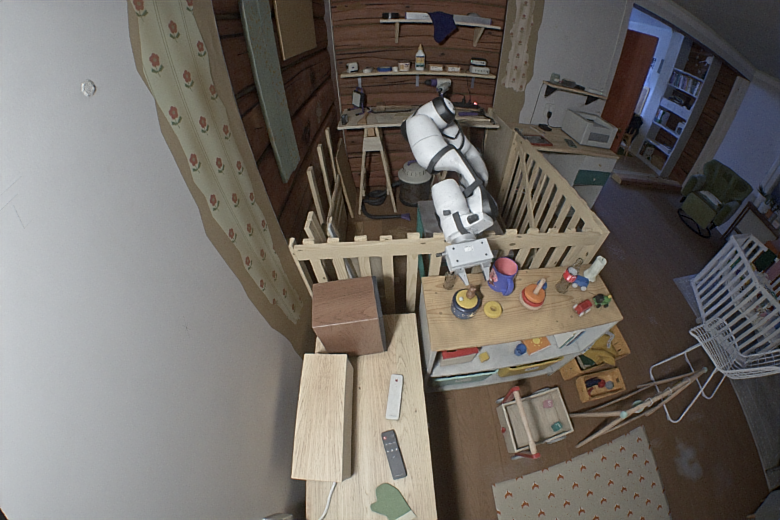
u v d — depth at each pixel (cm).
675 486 72.6
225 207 49.7
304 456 56.1
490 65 178.6
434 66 167.6
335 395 68.5
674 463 82.2
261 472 47.5
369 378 85.8
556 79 169.4
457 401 128.0
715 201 191.8
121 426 18.3
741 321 135.3
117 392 19.4
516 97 194.8
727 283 120.5
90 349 17.1
